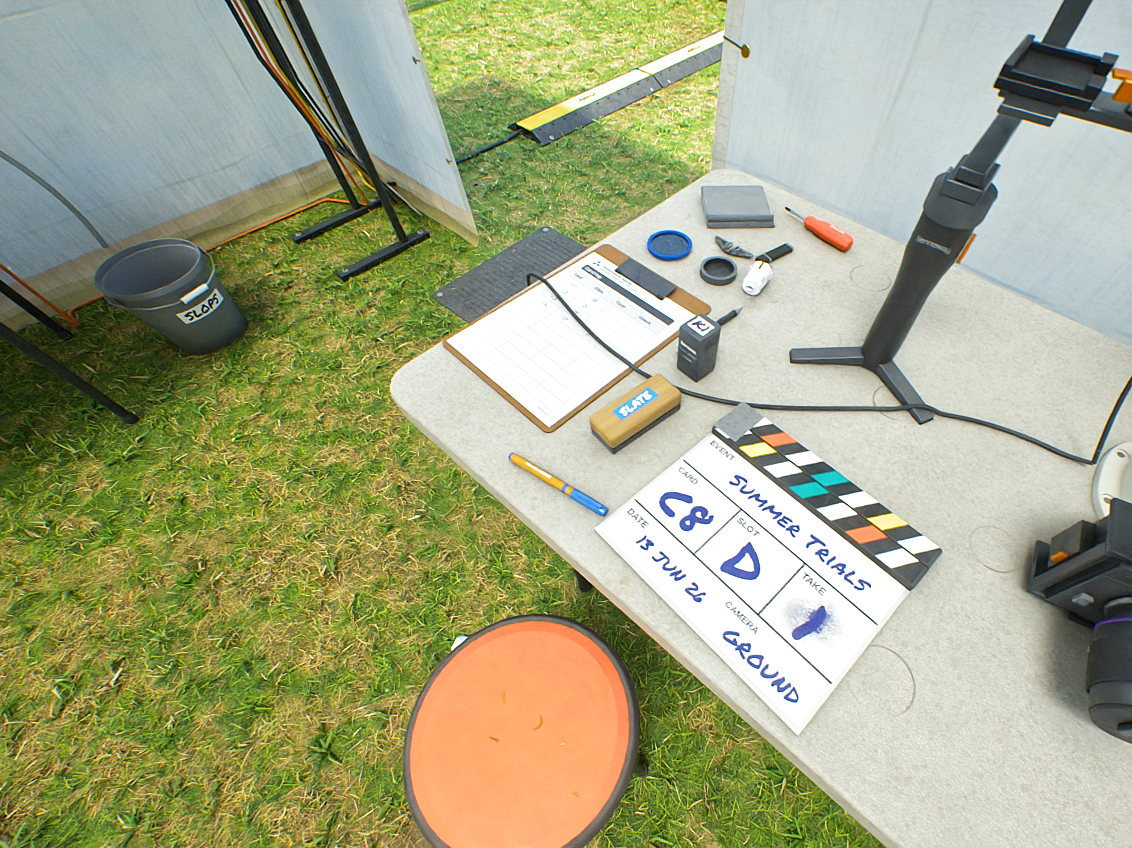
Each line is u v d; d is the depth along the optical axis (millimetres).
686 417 618
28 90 1448
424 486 1405
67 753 1046
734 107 953
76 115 1538
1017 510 560
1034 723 445
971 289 763
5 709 1086
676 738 1088
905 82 756
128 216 1747
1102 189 688
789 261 788
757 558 516
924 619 492
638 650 1184
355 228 2033
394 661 1158
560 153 2386
